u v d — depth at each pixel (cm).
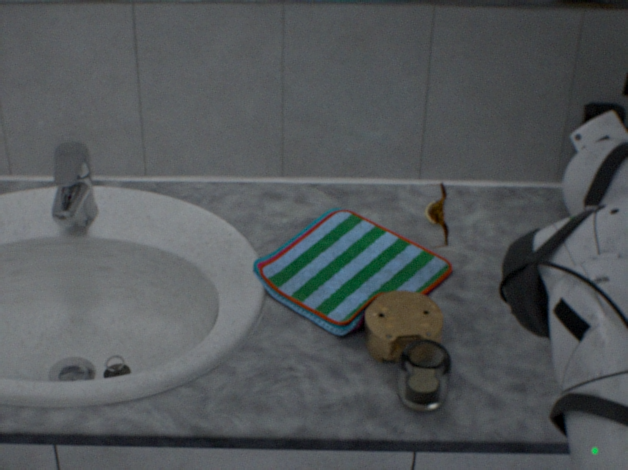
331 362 184.4
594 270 120.9
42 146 208.3
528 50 193.1
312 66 196.6
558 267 123.2
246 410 178.7
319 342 187.0
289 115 202.7
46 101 202.5
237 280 193.3
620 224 127.5
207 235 199.9
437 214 203.0
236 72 197.9
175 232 200.5
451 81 197.3
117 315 205.5
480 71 195.9
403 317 183.3
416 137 204.4
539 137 203.4
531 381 181.4
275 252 198.4
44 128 206.0
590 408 117.8
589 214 130.4
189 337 200.0
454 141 204.6
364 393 180.4
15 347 203.1
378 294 186.3
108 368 197.1
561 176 208.2
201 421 177.6
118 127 205.4
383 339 180.7
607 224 128.3
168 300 202.4
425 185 209.6
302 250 198.3
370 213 205.2
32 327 205.3
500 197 207.4
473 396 179.7
